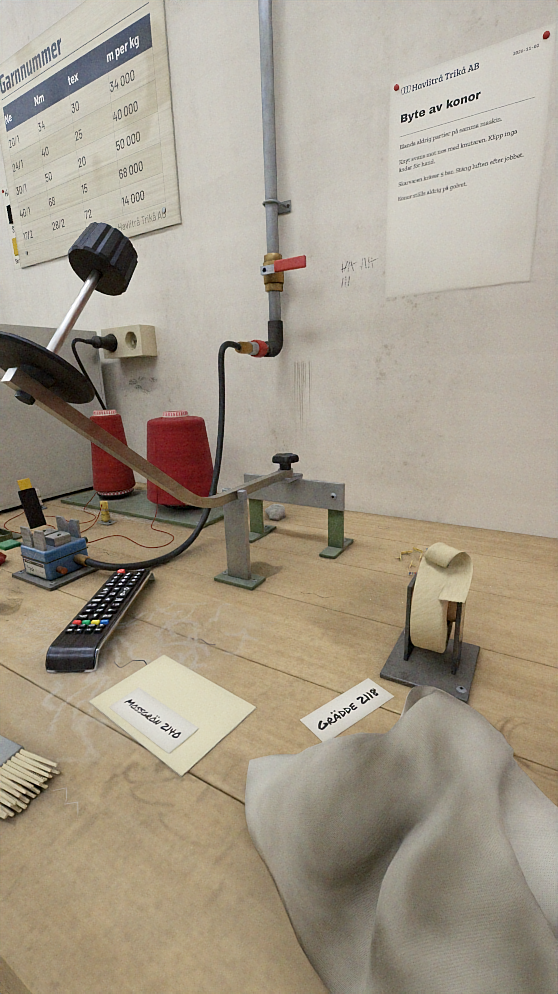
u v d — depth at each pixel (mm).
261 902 210
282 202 747
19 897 214
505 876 143
